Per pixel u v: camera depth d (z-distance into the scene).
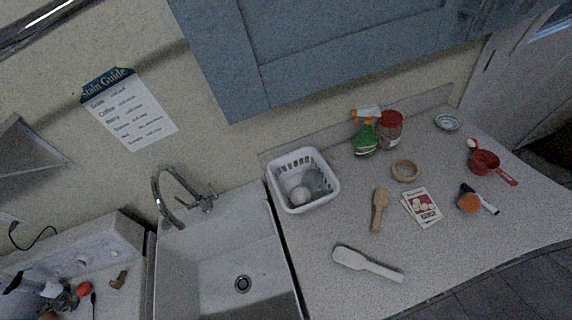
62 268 0.800
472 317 1.004
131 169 0.748
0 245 0.877
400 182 0.702
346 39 0.271
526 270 1.041
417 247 0.569
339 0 0.239
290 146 0.825
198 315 0.933
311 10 0.243
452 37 0.295
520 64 0.799
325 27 0.261
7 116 0.477
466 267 0.495
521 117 1.136
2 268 0.766
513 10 0.281
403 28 0.272
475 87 0.843
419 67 0.703
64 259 0.771
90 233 0.735
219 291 0.998
